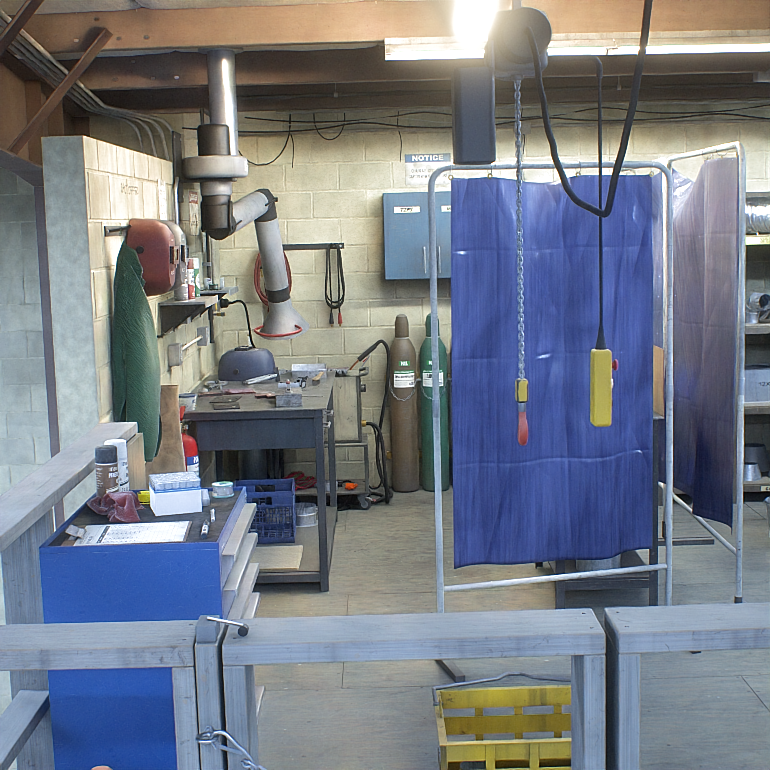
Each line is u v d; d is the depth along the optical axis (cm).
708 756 405.0
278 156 805.6
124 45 629.8
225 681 208.2
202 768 210.2
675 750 410.5
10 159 647.1
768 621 210.6
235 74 724.7
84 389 450.4
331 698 465.5
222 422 595.9
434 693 349.9
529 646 207.7
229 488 372.2
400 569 637.0
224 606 321.8
